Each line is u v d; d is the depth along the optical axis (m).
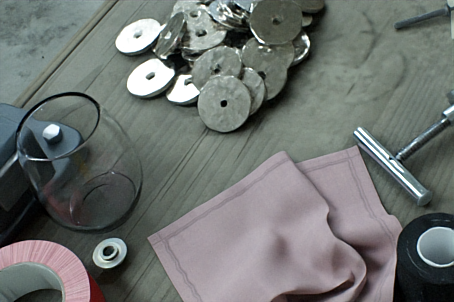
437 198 0.547
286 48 0.662
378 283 0.496
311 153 0.602
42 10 2.372
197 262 0.557
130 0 0.793
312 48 0.681
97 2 2.331
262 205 0.574
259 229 0.562
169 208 0.598
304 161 0.595
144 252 0.575
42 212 0.626
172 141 0.645
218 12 0.708
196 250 0.563
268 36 0.663
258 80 0.640
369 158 0.585
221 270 0.547
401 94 0.621
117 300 0.552
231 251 0.556
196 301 0.531
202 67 0.662
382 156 0.565
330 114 0.624
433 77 0.625
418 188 0.538
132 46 0.729
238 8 0.691
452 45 0.644
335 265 0.511
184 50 0.689
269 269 0.506
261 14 0.671
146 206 0.604
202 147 0.632
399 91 0.624
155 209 0.600
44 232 0.611
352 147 0.593
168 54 0.690
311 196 0.558
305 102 0.639
